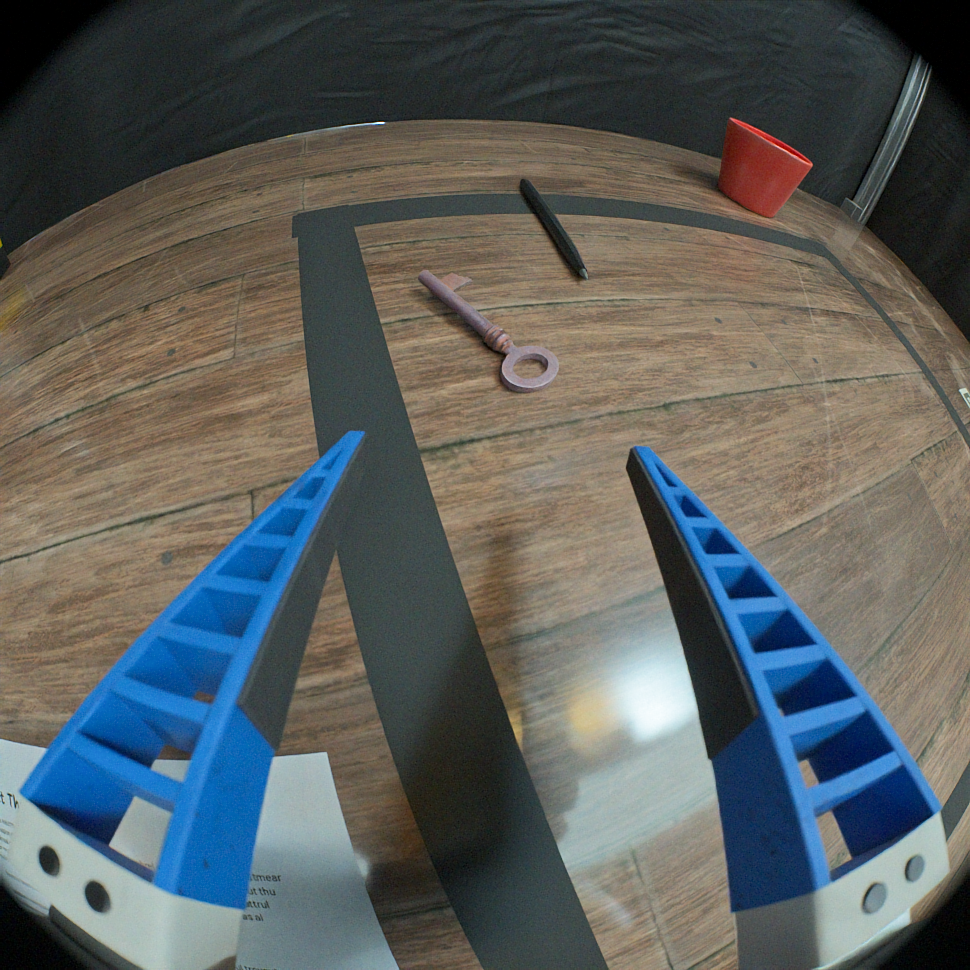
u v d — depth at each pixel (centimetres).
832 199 58.8
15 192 19.7
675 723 12.3
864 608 14.9
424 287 21.1
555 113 41.3
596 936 8.5
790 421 19.8
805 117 40.9
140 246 22.8
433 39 29.2
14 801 6.4
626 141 43.2
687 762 11.7
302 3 20.7
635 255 25.5
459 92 36.3
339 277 21.0
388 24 26.3
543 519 15.5
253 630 5.5
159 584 12.6
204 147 31.6
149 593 12.4
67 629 10.9
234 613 6.5
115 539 13.0
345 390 17.3
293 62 27.2
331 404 16.9
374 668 12.4
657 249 26.6
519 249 23.9
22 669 9.5
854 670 13.4
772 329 24.0
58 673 10.0
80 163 23.4
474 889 9.3
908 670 13.4
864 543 16.7
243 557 7.1
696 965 7.4
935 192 37.1
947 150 27.1
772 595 6.6
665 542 8.5
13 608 10.6
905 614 14.9
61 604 11.3
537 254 23.8
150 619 11.9
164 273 21.0
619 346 20.4
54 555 12.1
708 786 11.3
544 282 22.4
